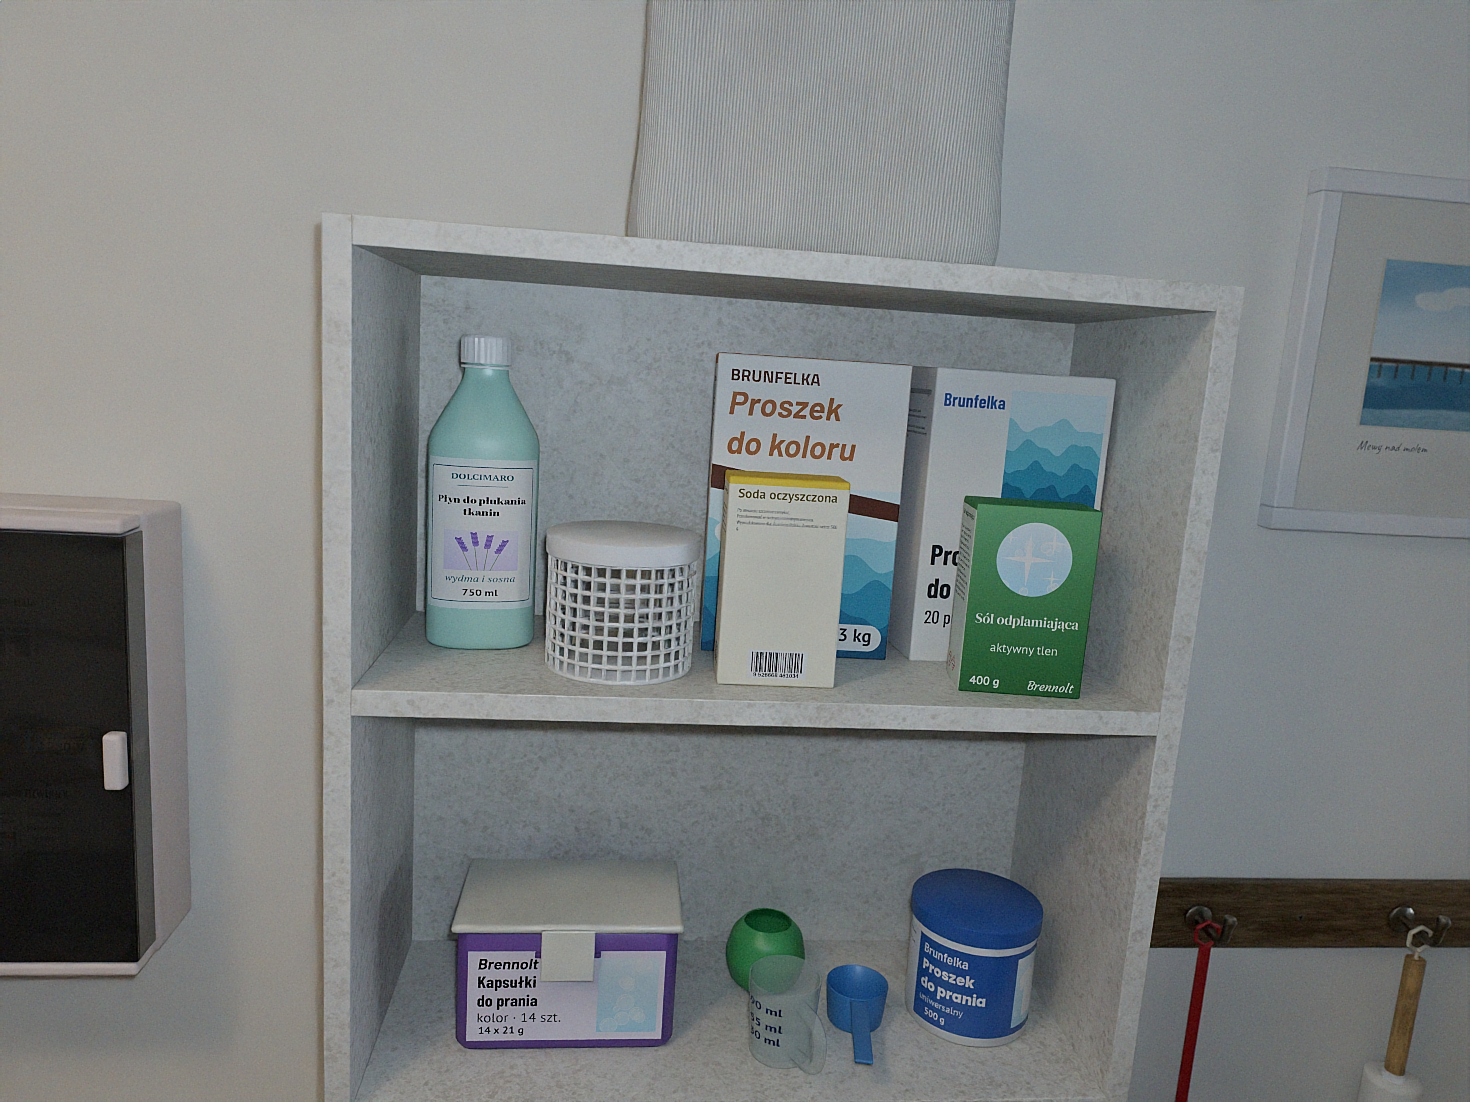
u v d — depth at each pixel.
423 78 0.828
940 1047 0.843
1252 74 0.899
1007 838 0.995
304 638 0.895
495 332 0.860
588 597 0.908
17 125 0.802
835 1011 0.855
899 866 0.987
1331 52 0.904
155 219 0.824
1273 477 0.951
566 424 0.880
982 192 0.729
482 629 0.781
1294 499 0.950
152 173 0.818
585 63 0.839
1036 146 0.890
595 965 0.797
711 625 0.822
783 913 0.923
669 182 0.711
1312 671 1.008
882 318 0.894
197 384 0.849
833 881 0.982
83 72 0.800
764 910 0.931
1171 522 0.741
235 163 0.823
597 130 0.849
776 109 0.718
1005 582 0.748
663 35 0.699
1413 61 0.913
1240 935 1.033
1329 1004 1.078
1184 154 0.905
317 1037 0.961
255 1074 0.961
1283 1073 1.087
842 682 0.765
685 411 0.889
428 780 0.922
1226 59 0.895
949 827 0.986
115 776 0.780
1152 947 1.025
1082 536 0.741
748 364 0.788
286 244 0.838
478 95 0.834
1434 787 1.046
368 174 0.836
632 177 0.858
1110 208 0.906
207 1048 0.951
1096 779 0.835
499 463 0.761
